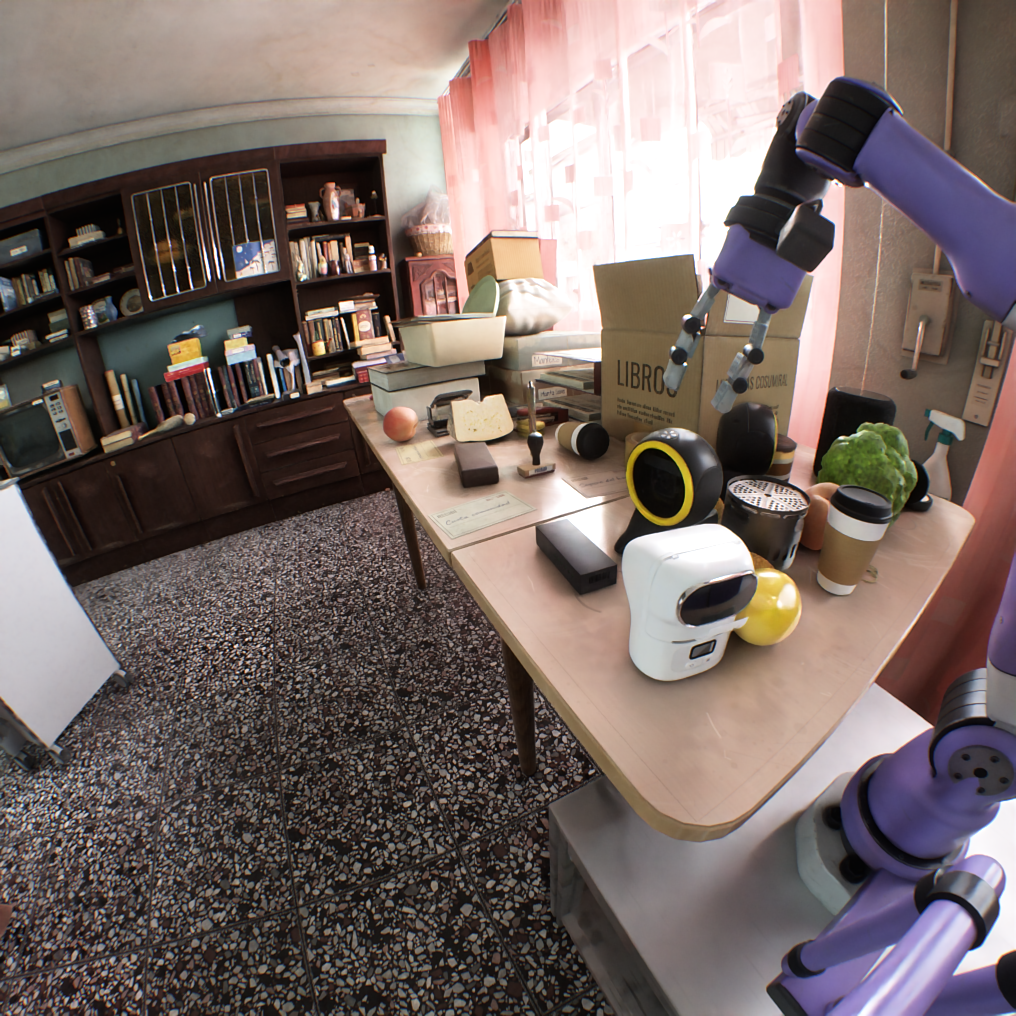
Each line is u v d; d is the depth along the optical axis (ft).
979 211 0.348
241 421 6.728
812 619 1.123
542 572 1.470
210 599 5.600
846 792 0.887
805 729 0.811
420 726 3.673
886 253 2.070
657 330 2.118
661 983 0.744
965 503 1.768
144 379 6.497
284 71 4.369
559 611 1.283
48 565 3.044
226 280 5.899
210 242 5.470
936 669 2.184
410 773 3.232
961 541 1.379
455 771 3.246
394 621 5.041
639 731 0.886
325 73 4.734
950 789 0.574
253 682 4.147
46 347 4.686
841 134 0.446
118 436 5.698
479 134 4.898
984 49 0.947
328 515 7.929
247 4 2.761
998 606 1.711
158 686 4.004
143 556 6.727
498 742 3.490
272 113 5.341
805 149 0.515
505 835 2.729
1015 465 1.516
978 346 1.748
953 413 2.043
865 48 1.446
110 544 6.197
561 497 1.995
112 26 2.260
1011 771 0.461
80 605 3.419
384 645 4.670
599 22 2.684
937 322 1.860
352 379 7.531
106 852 2.215
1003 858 0.712
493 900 2.296
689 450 1.207
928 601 1.105
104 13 2.052
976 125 1.194
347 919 2.138
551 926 2.116
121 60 2.807
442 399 3.045
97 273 5.135
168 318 6.277
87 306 4.880
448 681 4.161
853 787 0.863
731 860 1.014
